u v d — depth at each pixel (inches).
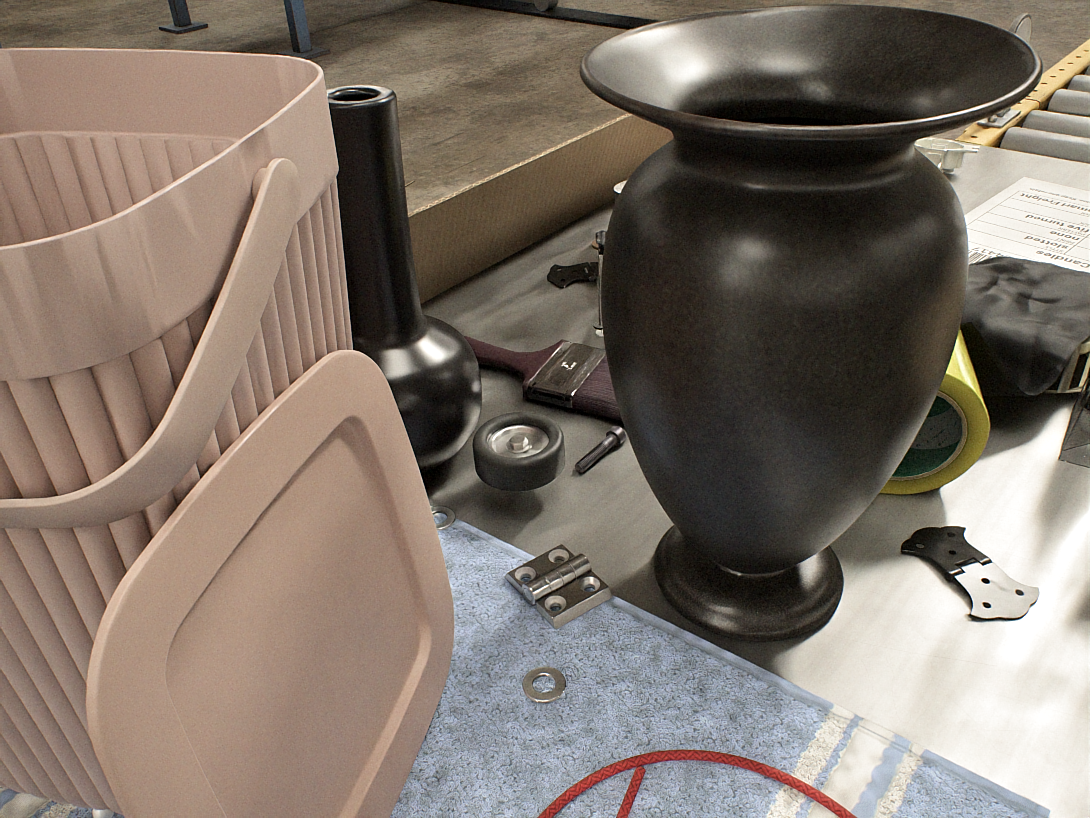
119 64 17.12
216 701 13.36
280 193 13.03
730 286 15.36
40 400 11.19
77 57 17.20
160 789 12.05
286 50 199.76
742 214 15.39
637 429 18.54
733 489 17.68
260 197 12.66
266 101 16.74
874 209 15.25
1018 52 15.59
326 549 15.95
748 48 18.51
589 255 37.34
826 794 17.74
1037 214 38.29
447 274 34.93
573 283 35.44
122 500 11.68
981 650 20.54
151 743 11.88
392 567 18.12
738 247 15.26
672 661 20.42
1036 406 27.75
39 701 15.21
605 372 29.03
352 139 21.79
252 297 12.64
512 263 37.06
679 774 18.20
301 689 15.31
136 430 11.90
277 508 14.64
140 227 10.99
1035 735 18.79
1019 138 46.11
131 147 17.92
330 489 16.04
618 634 21.11
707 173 15.91
